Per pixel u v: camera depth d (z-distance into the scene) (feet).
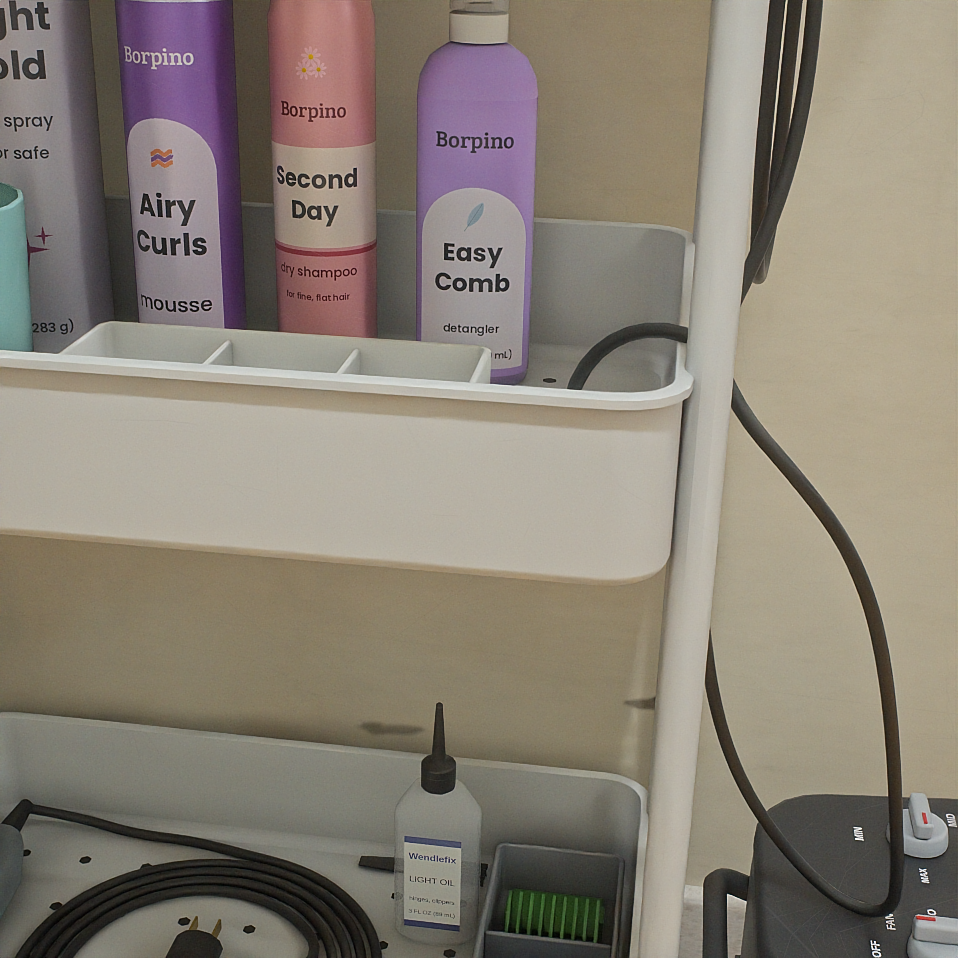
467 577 2.588
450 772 2.379
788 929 2.031
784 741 2.622
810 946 2.000
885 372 2.331
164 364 1.545
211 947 2.397
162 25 1.976
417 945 2.491
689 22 2.168
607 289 2.241
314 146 2.016
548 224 2.216
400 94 2.274
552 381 2.181
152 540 1.636
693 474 1.586
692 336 1.536
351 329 2.133
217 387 1.549
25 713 2.742
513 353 2.123
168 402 1.565
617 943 2.341
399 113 2.285
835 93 2.177
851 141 2.200
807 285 2.295
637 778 2.699
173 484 1.603
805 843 2.212
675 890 1.809
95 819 2.752
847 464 2.400
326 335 1.935
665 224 2.291
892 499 2.412
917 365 2.319
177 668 2.756
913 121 2.176
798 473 1.625
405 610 2.633
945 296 2.270
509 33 2.213
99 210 2.175
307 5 1.948
